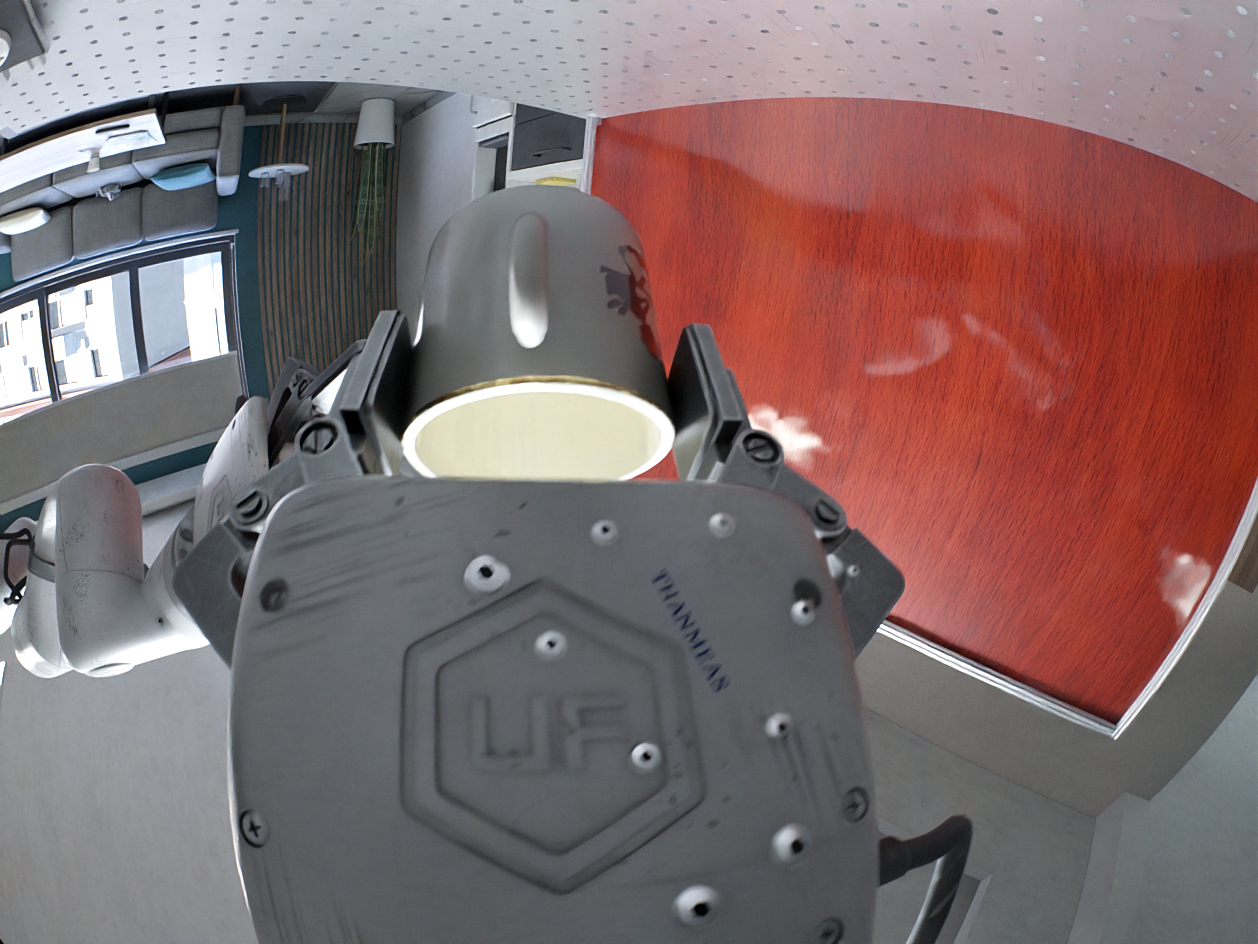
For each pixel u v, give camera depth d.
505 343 0.109
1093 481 0.559
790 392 0.915
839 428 0.864
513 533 0.071
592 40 0.555
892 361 0.762
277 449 0.179
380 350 0.107
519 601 0.066
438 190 2.813
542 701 0.056
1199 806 0.673
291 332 3.088
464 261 0.123
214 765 1.096
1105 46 0.200
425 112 2.756
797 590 0.077
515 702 0.057
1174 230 0.357
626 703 0.059
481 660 0.059
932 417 0.738
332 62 0.507
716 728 0.058
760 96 0.746
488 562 0.066
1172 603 0.462
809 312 0.842
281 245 2.772
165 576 0.188
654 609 0.068
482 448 0.171
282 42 0.383
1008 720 1.199
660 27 0.500
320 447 0.092
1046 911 0.669
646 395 0.121
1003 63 0.351
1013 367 0.620
